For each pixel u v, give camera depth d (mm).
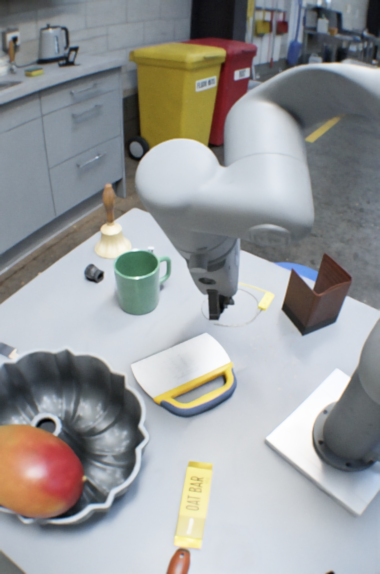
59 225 2160
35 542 427
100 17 2191
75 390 596
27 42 1858
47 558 412
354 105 281
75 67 1672
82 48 2230
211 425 584
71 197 2058
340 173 2931
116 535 449
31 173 1743
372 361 316
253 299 786
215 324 733
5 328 703
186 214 327
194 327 727
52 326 714
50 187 1893
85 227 2224
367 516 465
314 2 4742
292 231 309
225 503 492
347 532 449
